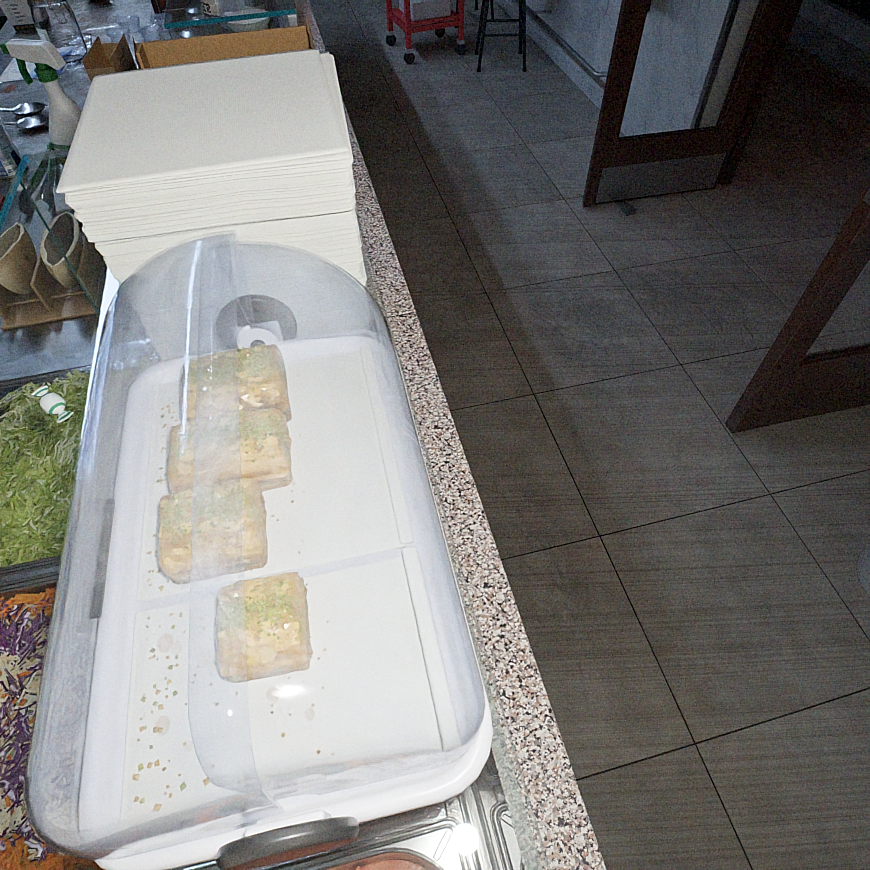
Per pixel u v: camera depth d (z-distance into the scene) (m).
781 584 1.577
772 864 1.200
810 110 3.298
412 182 2.857
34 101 1.443
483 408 1.972
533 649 1.484
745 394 1.772
